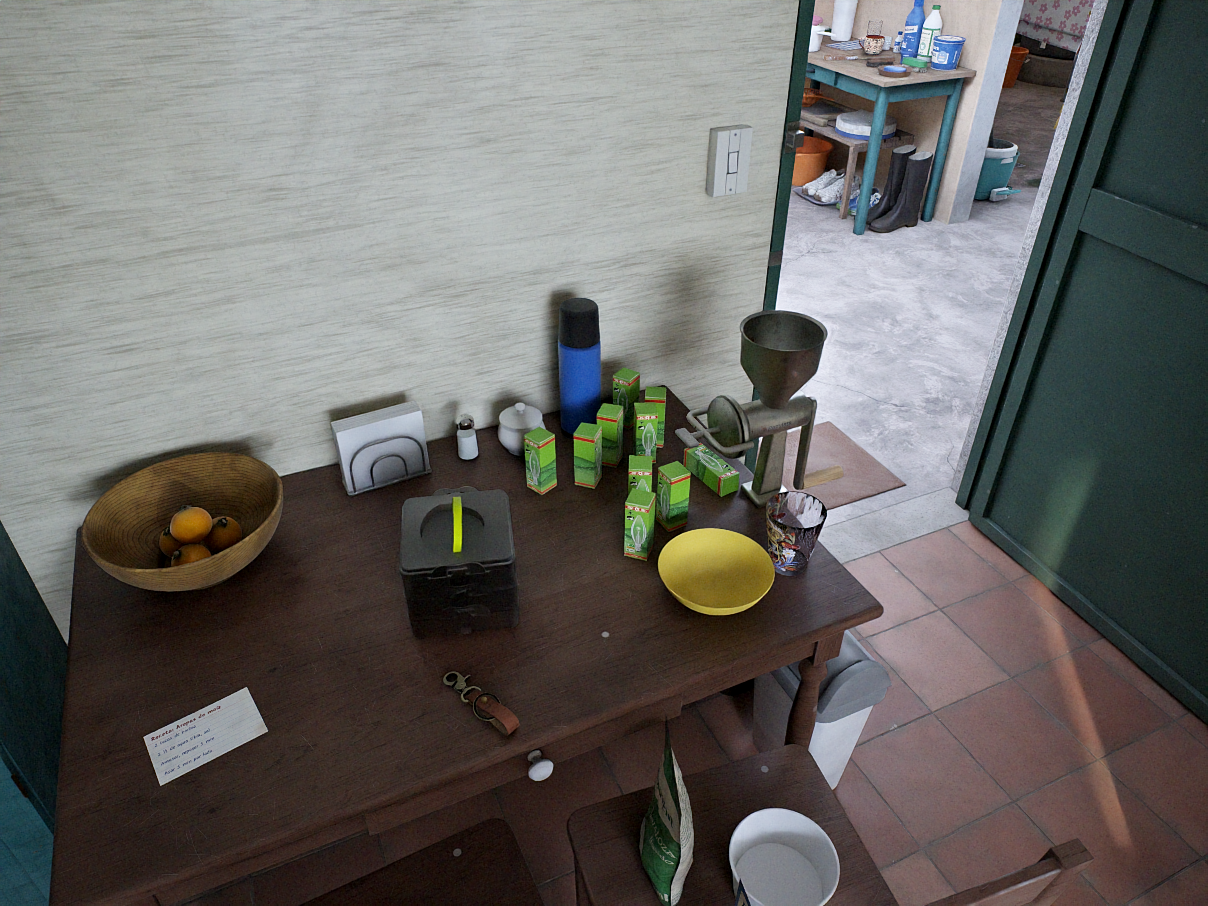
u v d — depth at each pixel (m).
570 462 1.552
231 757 1.053
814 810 1.319
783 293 3.860
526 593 1.282
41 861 1.256
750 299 1.761
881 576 2.378
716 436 1.362
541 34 1.308
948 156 4.426
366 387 1.503
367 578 1.309
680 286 1.669
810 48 4.488
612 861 1.253
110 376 1.311
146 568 1.289
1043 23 5.643
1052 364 2.165
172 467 1.374
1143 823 1.780
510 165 1.397
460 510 1.176
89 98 1.114
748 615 1.245
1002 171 4.737
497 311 1.531
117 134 1.148
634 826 1.298
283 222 1.297
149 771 1.038
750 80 1.496
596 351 1.511
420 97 1.283
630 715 1.169
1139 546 2.047
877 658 2.139
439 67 1.272
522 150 1.392
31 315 1.221
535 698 1.125
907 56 4.215
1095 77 1.904
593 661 1.176
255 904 1.646
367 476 1.477
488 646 1.198
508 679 1.151
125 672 1.161
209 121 1.185
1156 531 1.996
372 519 1.422
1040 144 5.743
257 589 1.290
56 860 0.948
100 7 1.069
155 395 1.356
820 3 5.025
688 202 1.575
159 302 1.284
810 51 4.501
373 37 1.214
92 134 1.136
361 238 1.359
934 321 3.635
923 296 3.833
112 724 1.093
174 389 1.363
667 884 1.180
